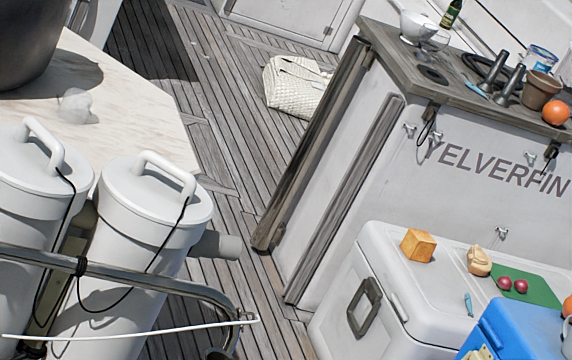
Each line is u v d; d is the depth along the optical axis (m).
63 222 1.674
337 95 3.406
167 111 2.342
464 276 3.151
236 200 3.946
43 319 1.819
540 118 3.369
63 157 1.654
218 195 3.920
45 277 1.765
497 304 2.717
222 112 4.588
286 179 3.537
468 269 3.189
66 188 1.650
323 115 3.436
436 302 2.943
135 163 1.772
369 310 3.083
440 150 3.289
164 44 4.983
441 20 5.346
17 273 1.697
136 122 2.230
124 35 4.870
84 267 1.666
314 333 3.317
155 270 1.759
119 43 4.764
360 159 3.241
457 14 5.317
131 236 1.713
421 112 3.201
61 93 2.199
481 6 5.376
